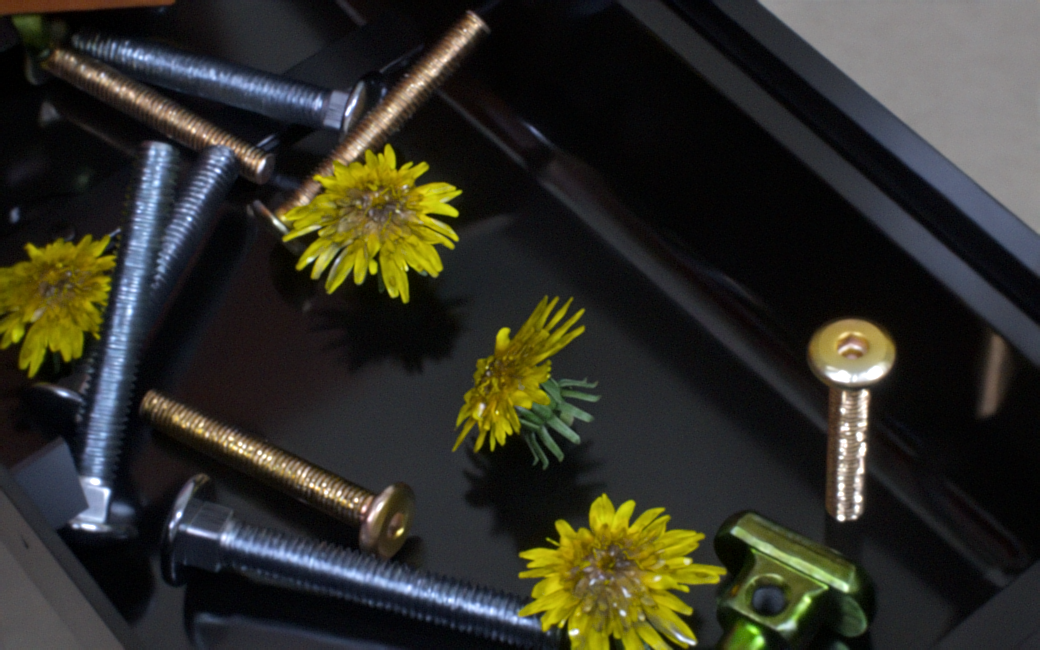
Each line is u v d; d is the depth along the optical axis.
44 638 0.432
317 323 0.455
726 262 0.446
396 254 0.444
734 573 0.406
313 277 0.444
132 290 0.417
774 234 0.425
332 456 0.434
